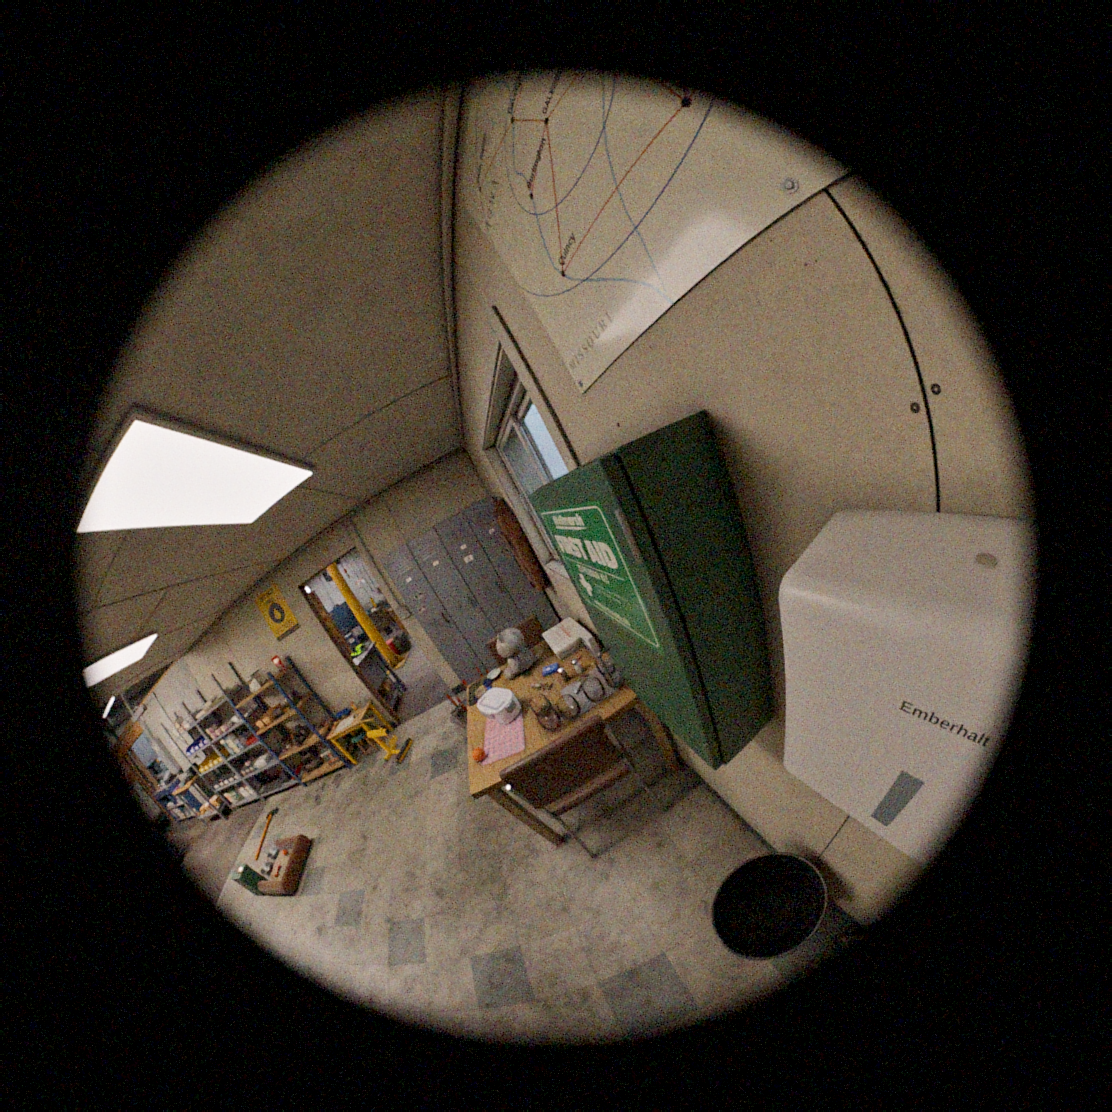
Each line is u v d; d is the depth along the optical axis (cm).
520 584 277.6
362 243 36.9
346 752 244.2
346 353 73.0
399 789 193.7
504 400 108.2
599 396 45.1
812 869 32.5
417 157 20.6
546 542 193.9
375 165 18.1
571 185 18.4
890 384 10.0
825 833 31.8
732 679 35.1
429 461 271.0
